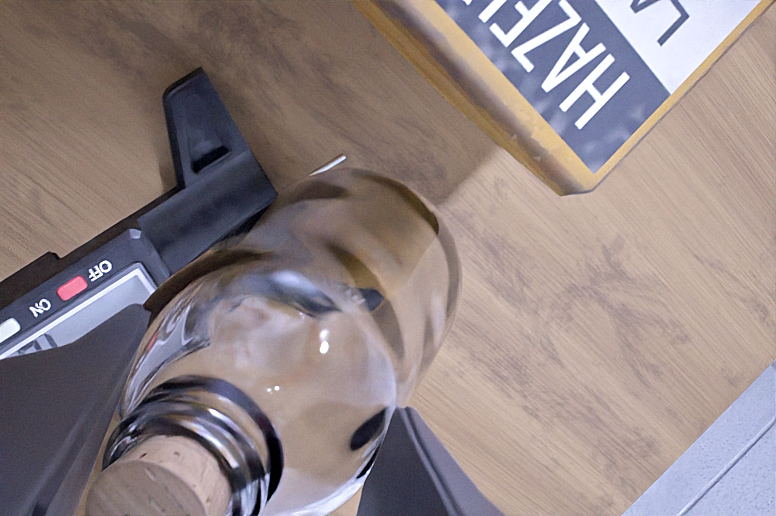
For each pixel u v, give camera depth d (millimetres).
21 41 242
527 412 337
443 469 147
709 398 362
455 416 328
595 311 330
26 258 263
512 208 305
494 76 213
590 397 344
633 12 218
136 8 248
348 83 273
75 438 111
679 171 320
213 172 264
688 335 347
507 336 323
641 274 330
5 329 253
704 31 225
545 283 319
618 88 224
